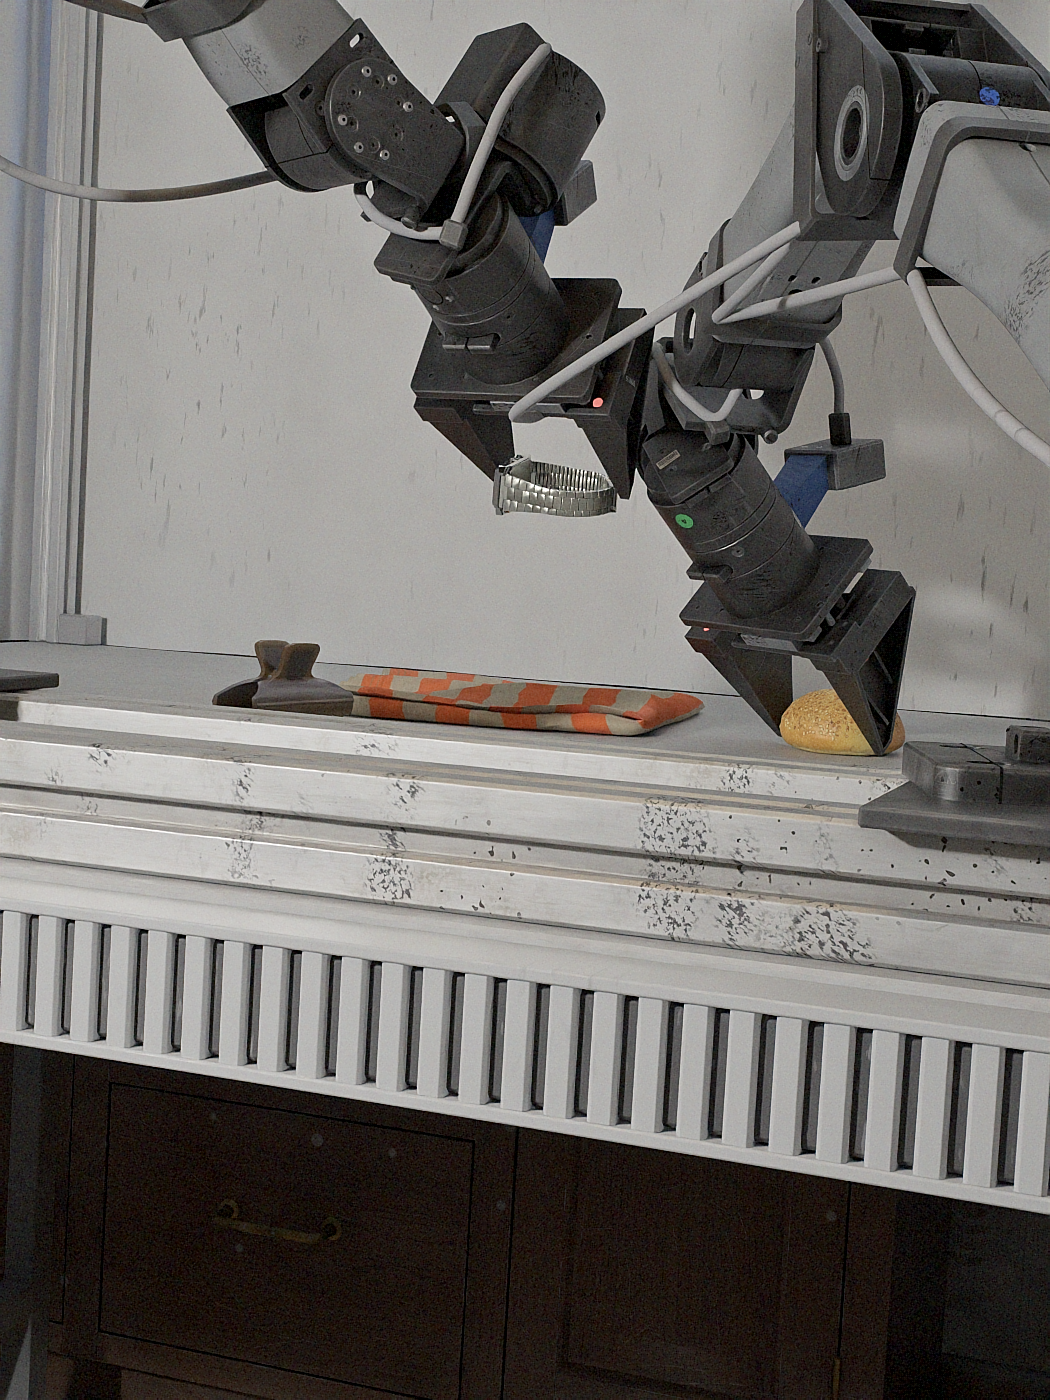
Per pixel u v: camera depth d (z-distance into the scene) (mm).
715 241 1004
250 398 1791
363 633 1756
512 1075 547
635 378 1048
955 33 858
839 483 1140
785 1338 1778
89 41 1793
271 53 879
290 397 1769
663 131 1645
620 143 1655
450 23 1705
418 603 1743
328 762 621
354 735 737
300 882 614
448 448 1724
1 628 1817
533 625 1694
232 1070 576
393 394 1738
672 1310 1814
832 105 832
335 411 1748
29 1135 1835
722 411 1066
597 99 990
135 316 1812
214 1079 1958
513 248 967
